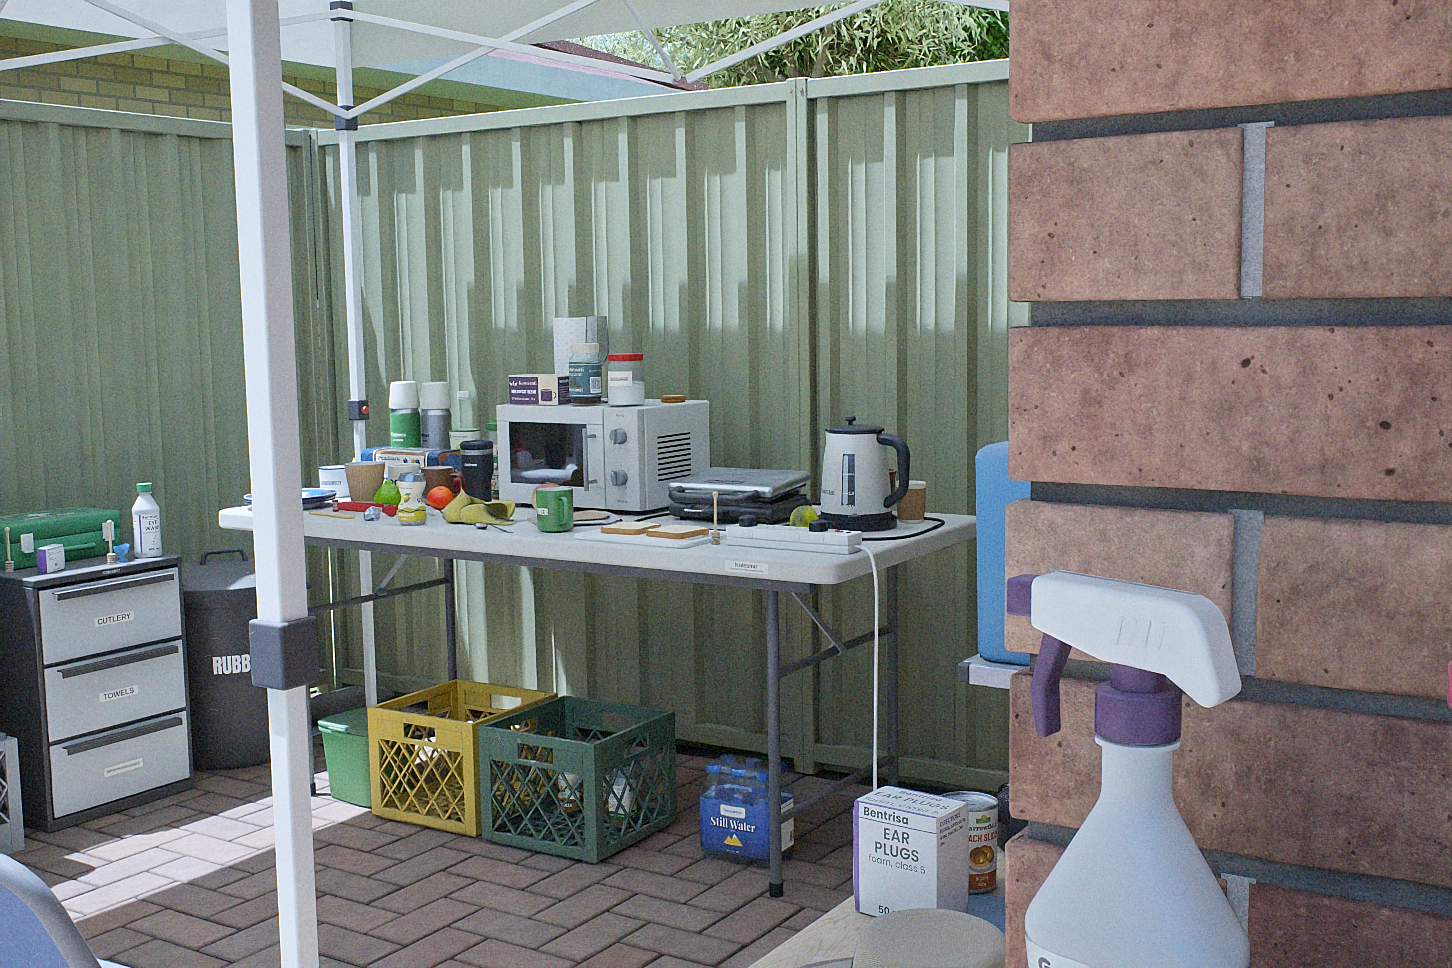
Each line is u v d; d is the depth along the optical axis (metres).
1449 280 0.656
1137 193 0.724
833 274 4.014
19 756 3.845
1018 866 0.794
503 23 4.292
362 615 4.774
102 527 4.082
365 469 4.008
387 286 4.872
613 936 3.139
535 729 3.889
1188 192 0.712
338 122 4.594
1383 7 0.659
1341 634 0.697
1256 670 0.720
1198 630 0.612
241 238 1.357
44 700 3.780
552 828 3.579
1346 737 0.701
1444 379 0.661
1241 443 0.710
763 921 3.201
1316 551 0.700
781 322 4.129
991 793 3.961
